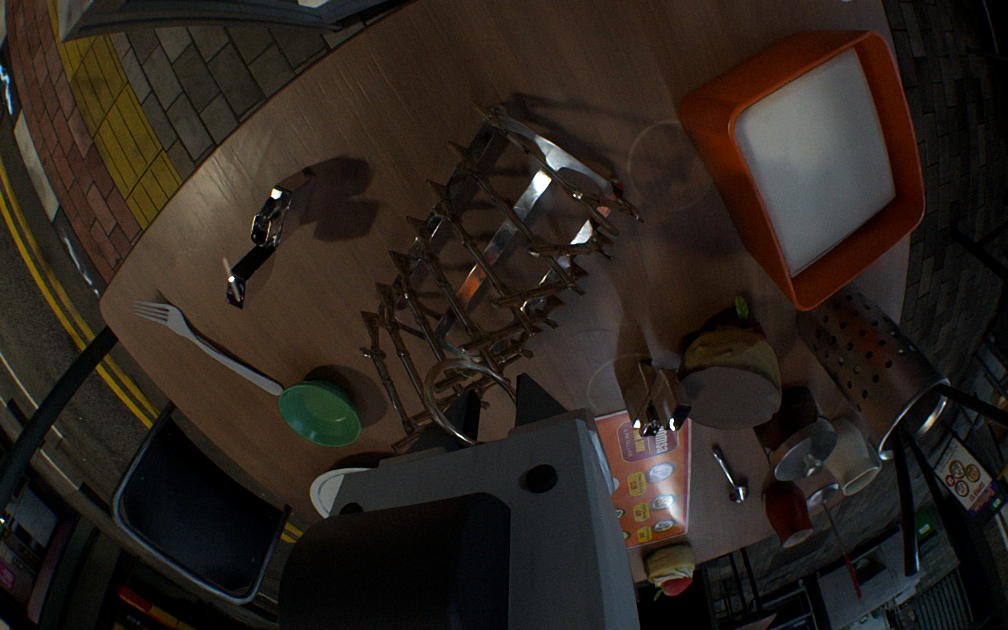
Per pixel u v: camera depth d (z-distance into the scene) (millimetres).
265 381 317
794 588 3390
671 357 302
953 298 1076
